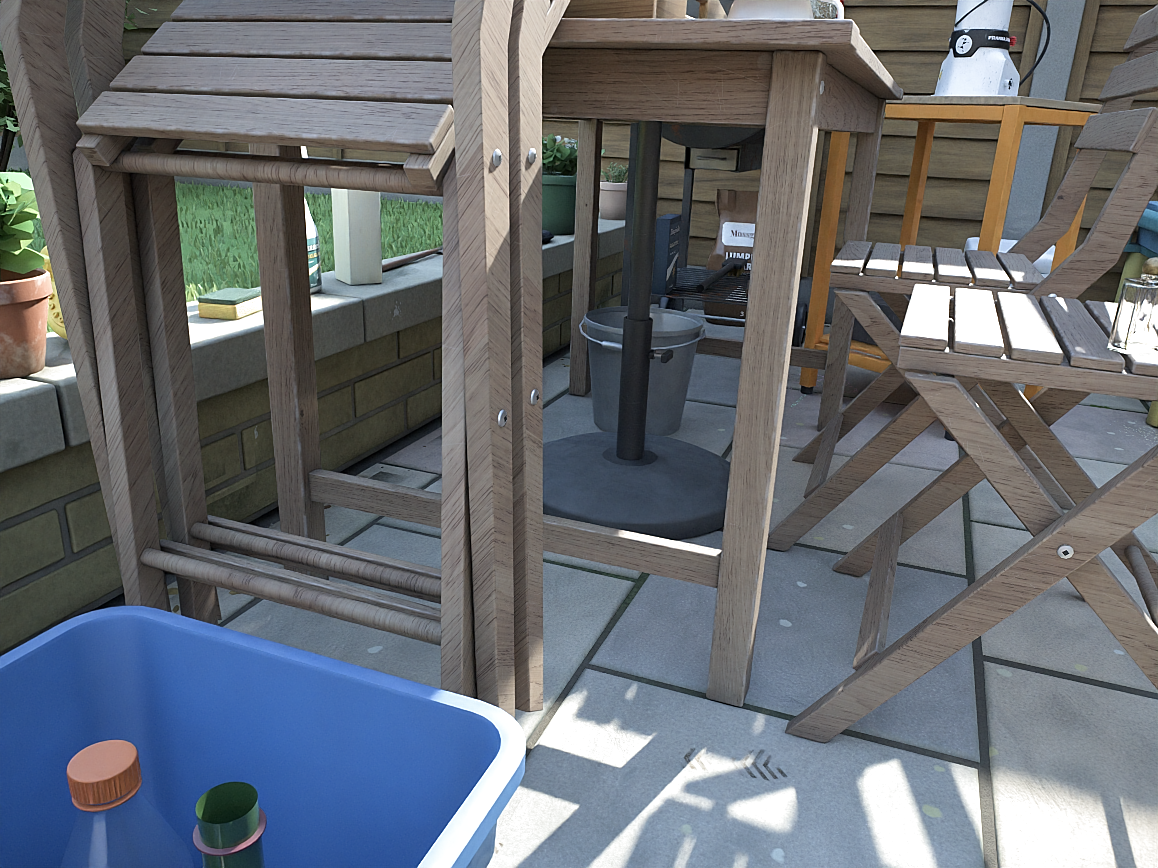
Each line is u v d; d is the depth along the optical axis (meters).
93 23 0.770
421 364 1.839
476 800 0.451
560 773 0.902
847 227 1.813
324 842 0.585
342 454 1.626
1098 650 1.167
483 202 0.616
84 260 0.799
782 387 0.892
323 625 1.144
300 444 1.136
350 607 0.803
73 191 0.778
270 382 1.120
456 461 0.709
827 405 1.939
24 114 0.737
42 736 0.569
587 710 1.001
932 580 1.332
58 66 0.746
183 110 0.715
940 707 1.033
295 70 0.715
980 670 1.117
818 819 0.857
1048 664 1.132
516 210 0.675
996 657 1.146
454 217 0.652
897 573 1.349
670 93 0.849
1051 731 1.003
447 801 0.540
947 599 1.279
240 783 0.453
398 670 1.058
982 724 1.014
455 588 0.744
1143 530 1.536
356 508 1.147
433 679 1.044
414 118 0.647
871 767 0.931
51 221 0.771
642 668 1.084
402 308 1.687
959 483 1.233
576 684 1.047
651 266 1.460
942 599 1.278
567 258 2.440
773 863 0.803
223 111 0.703
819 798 0.884
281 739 0.579
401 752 0.544
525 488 0.772
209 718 0.599
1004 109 1.731
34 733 0.563
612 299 2.949
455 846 0.422
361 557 0.919
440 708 0.525
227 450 1.336
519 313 0.707
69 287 0.793
